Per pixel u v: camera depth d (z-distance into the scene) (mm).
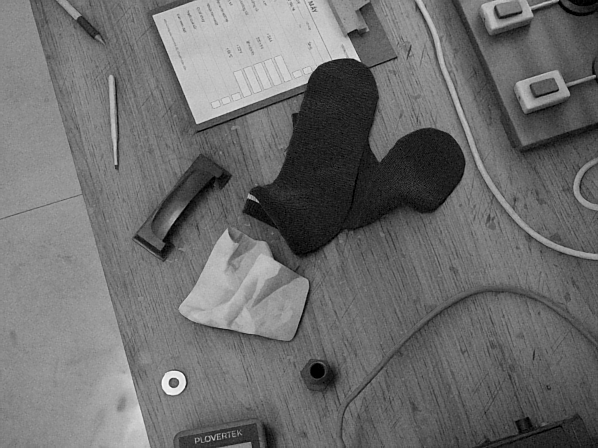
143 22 990
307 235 892
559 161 932
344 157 929
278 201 901
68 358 1657
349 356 872
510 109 919
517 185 925
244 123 950
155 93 962
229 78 963
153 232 897
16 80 1836
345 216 909
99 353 1659
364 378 865
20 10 1887
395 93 959
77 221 1740
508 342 874
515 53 939
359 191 920
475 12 954
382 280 895
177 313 887
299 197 911
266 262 837
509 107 919
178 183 913
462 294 881
